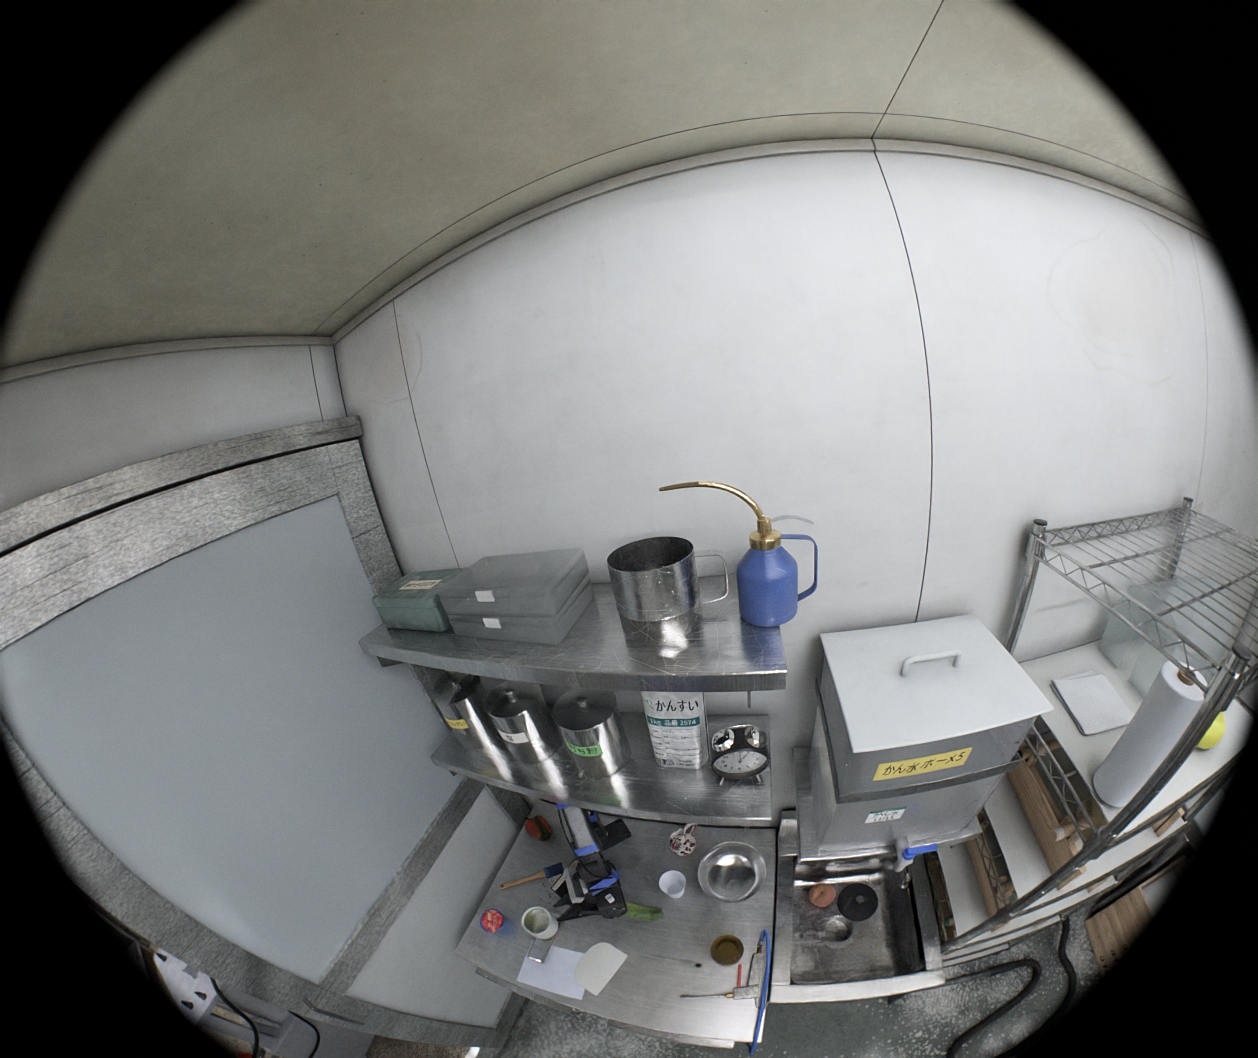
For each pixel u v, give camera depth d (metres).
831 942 0.506
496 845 0.894
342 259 0.382
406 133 0.205
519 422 0.584
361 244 0.370
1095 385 0.264
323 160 0.185
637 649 0.431
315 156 0.173
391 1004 0.310
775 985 0.370
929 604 0.490
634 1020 0.346
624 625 0.465
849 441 0.454
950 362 0.364
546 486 0.612
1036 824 0.289
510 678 0.453
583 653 0.443
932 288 0.335
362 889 0.446
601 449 0.562
